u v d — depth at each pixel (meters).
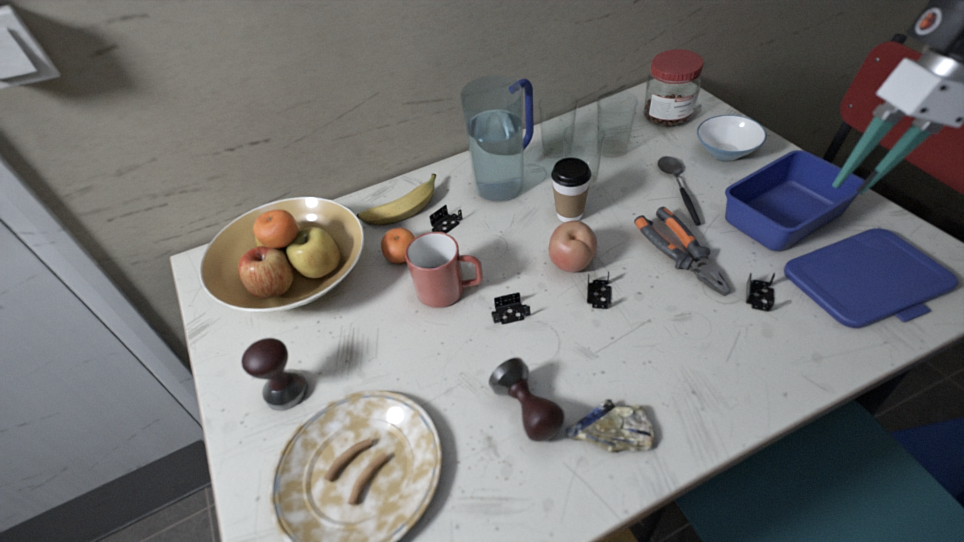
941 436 1.477
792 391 0.782
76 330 1.084
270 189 1.067
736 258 0.943
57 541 1.415
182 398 1.285
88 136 0.888
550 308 0.904
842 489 0.978
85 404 1.199
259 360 0.755
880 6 1.548
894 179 1.979
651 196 1.059
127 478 1.386
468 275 0.965
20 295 1.000
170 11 0.833
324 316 0.930
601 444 0.740
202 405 0.841
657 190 1.068
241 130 0.976
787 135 1.737
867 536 0.932
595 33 1.180
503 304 0.910
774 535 0.938
